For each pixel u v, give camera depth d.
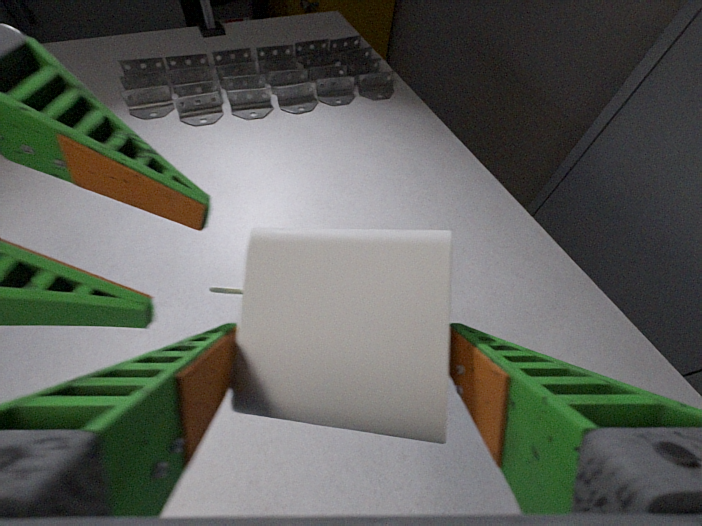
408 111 0.789
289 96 0.755
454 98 1.618
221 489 0.376
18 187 0.578
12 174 0.593
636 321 0.683
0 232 0.528
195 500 0.369
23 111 0.096
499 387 0.079
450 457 0.411
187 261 0.527
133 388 0.069
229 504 0.369
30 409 0.061
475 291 0.540
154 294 0.494
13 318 0.089
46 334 0.451
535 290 0.551
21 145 0.107
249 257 0.113
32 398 0.063
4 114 0.098
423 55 1.733
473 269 0.563
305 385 0.103
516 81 1.287
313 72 0.840
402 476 0.396
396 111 0.785
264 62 0.786
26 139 0.104
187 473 0.381
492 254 0.583
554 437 0.060
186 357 0.084
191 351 0.089
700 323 0.584
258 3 1.716
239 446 0.399
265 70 0.801
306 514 0.370
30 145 0.106
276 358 0.106
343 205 0.616
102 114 0.107
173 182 0.110
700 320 0.582
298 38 0.932
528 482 0.068
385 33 1.865
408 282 0.101
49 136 0.101
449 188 0.662
